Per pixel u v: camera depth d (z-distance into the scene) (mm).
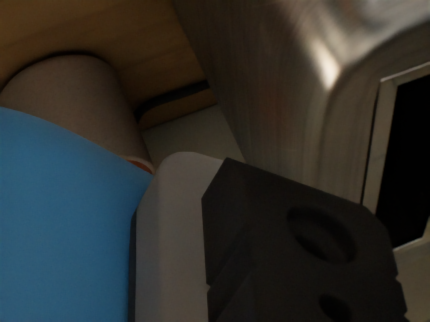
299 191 82
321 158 377
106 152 100
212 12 436
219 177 84
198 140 685
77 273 84
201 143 684
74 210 88
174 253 80
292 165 407
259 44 374
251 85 415
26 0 539
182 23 551
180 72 648
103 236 88
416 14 313
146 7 578
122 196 93
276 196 79
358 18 318
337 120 354
